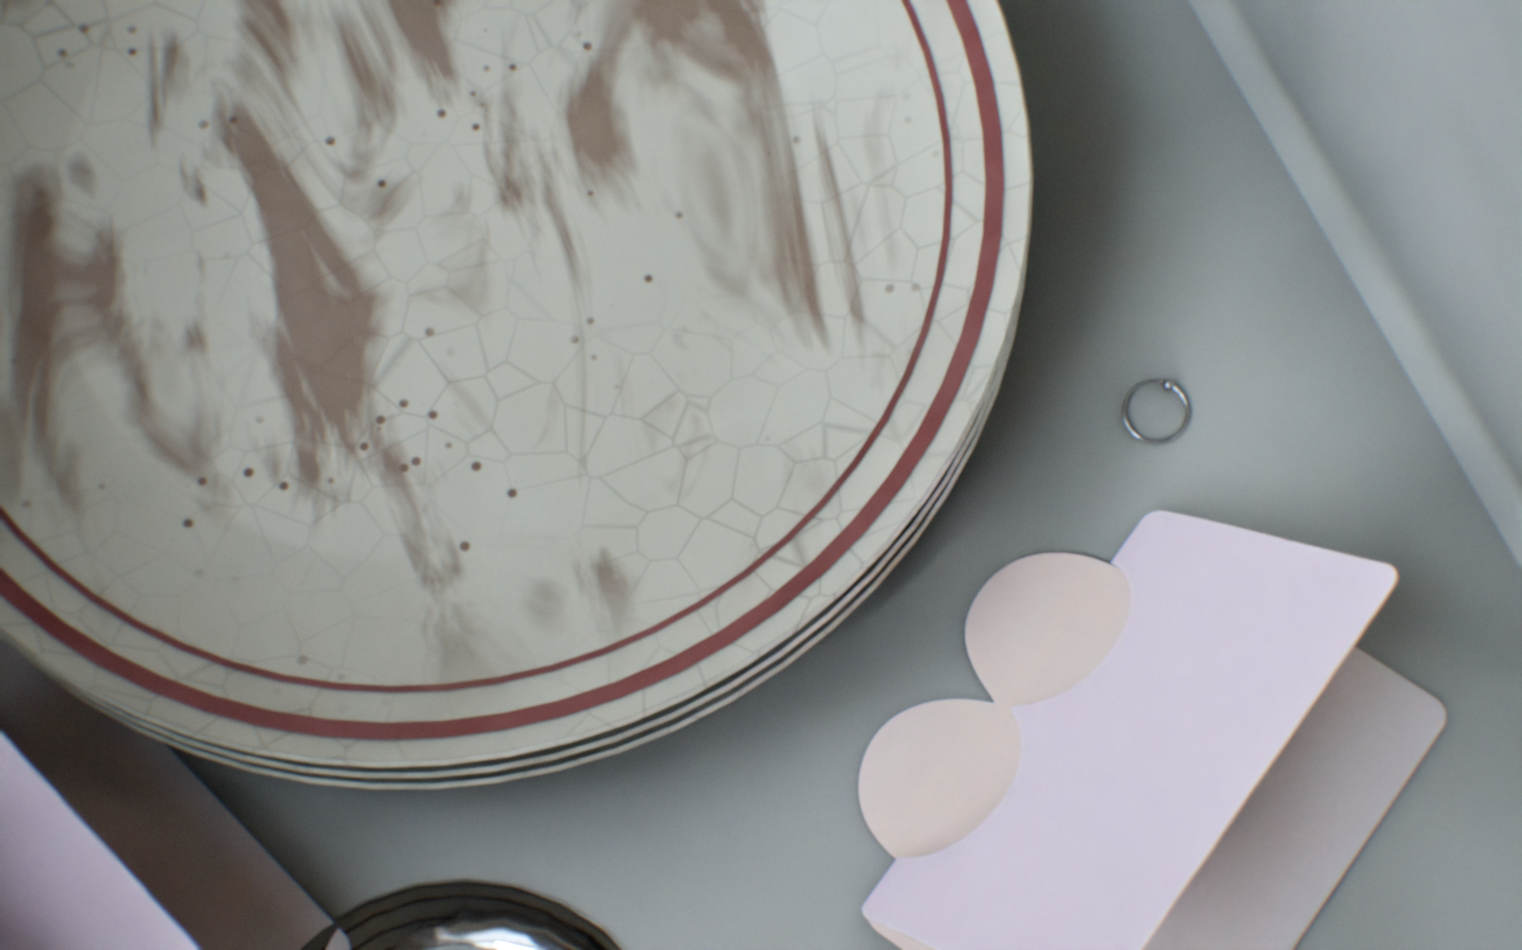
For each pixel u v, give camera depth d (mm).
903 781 614
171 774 620
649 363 620
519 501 611
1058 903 568
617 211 632
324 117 642
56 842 567
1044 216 656
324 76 645
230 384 622
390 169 637
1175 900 550
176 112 643
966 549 631
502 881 611
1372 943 601
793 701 622
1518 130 556
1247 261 651
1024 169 616
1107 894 562
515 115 640
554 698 585
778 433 610
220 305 628
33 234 633
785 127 637
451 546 608
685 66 643
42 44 645
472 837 615
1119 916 556
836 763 617
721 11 647
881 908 598
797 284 625
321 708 587
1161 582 610
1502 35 545
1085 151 661
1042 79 667
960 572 630
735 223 630
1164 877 556
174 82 646
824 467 603
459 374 621
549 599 599
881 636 626
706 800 615
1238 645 584
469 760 578
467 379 621
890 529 591
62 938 572
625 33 646
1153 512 627
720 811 615
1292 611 581
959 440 595
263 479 615
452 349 623
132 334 627
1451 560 627
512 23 648
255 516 612
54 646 590
